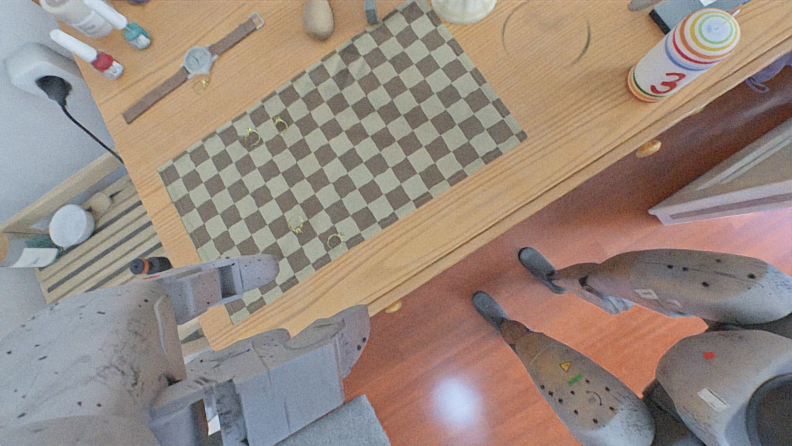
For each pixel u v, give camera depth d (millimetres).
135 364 81
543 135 321
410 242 323
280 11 377
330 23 343
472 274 1038
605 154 312
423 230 323
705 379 286
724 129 1001
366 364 1042
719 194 738
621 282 499
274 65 369
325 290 328
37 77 447
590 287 649
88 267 650
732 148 991
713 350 301
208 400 146
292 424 99
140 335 90
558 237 1020
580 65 325
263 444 93
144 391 79
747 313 326
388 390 1023
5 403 64
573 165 313
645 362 945
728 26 240
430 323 1034
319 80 358
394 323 1048
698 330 939
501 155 323
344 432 1002
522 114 326
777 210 954
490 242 1044
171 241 356
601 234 1006
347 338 130
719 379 278
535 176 317
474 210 320
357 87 352
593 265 676
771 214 955
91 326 84
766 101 997
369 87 350
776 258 938
